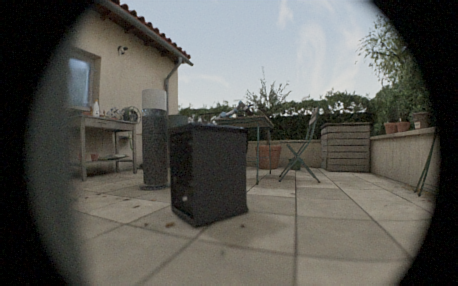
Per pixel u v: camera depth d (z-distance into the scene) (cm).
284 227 85.5
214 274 52.4
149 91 167.0
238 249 66.7
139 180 225.6
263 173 280.5
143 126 170.4
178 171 100.1
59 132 13.2
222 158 93.6
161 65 422.9
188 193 94.9
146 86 380.9
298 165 312.2
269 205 120.1
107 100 295.2
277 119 423.7
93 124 222.8
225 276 51.5
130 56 335.2
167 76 430.4
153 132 170.8
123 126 270.1
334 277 48.1
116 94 311.7
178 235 78.7
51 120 12.4
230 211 98.0
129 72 336.1
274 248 67.0
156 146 170.9
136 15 291.5
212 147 89.6
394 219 84.5
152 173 170.6
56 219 12.7
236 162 99.6
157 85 413.2
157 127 171.0
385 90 303.2
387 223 80.8
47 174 12.3
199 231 82.8
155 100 168.9
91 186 183.5
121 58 315.8
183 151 95.2
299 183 194.5
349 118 380.0
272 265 56.3
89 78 268.6
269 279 49.7
